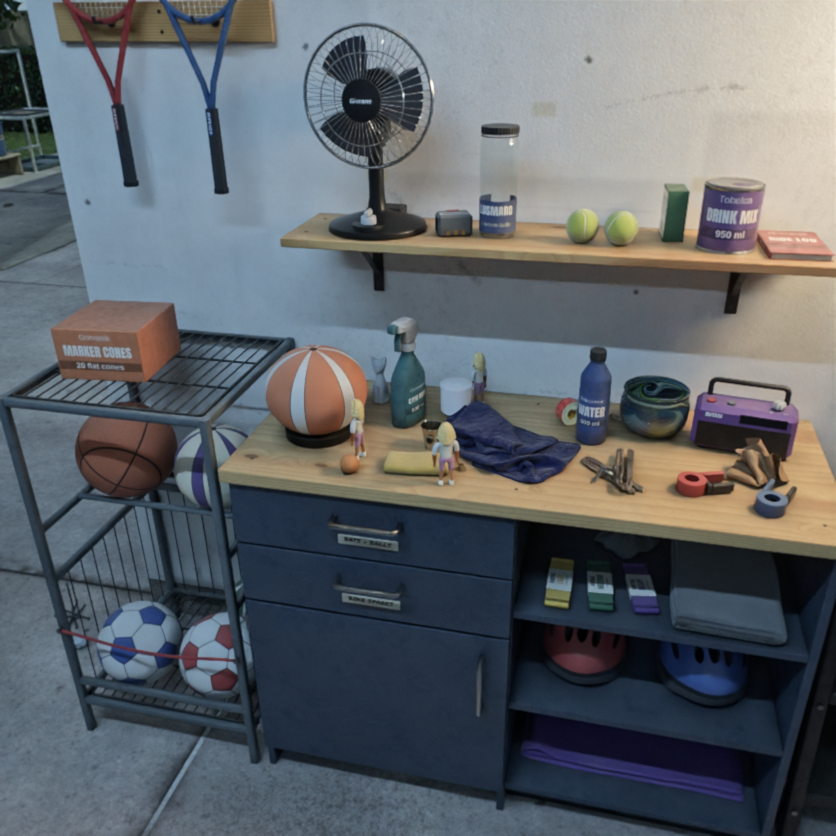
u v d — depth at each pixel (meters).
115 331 1.745
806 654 1.553
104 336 1.753
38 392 4.125
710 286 1.745
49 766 2.080
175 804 1.976
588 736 2.015
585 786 1.897
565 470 1.633
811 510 1.496
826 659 1.652
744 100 1.572
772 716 1.747
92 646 2.470
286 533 1.696
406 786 2.014
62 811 1.964
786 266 1.460
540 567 1.800
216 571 2.475
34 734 2.173
